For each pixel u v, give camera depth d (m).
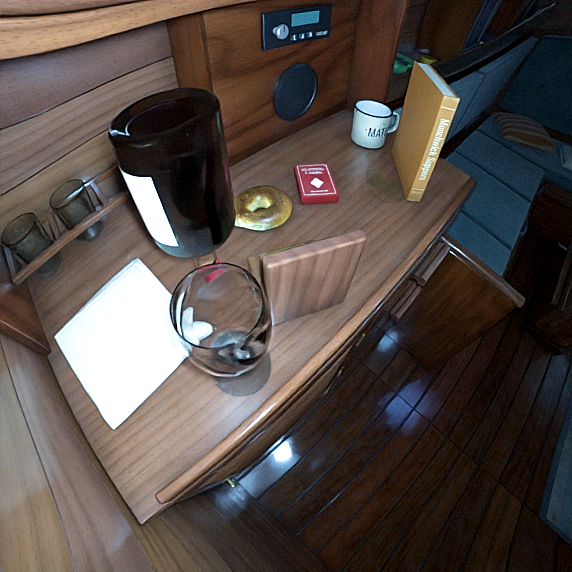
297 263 0.305
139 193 0.257
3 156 0.358
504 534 0.857
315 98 0.633
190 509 0.433
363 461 1.044
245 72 0.459
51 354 0.383
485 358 1.247
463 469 0.983
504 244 1.088
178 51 0.432
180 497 0.301
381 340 1.324
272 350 0.397
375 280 0.453
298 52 0.500
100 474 0.292
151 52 0.425
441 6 0.836
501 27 1.148
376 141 0.619
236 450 0.331
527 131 1.460
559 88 1.489
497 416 1.089
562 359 1.210
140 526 0.274
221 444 0.305
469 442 1.042
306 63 0.536
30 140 0.373
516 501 0.906
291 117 0.615
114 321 0.413
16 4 0.168
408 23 0.858
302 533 0.892
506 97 1.711
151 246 0.492
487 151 1.453
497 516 0.883
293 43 0.468
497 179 1.331
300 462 1.054
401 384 1.211
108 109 0.442
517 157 1.451
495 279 0.713
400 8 0.460
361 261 0.472
